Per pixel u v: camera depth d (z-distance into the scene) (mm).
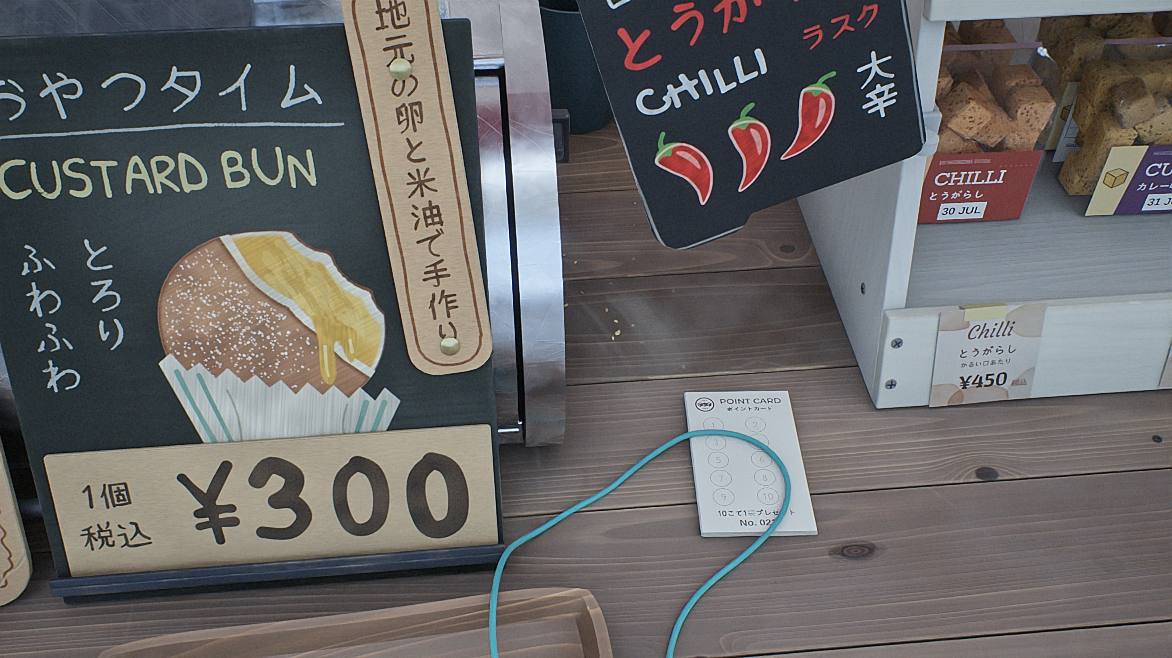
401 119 448
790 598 529
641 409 611
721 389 622
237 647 485
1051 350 601
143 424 490
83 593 509
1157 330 602
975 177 625
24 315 467
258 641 486
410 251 469
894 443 596
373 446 502
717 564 542
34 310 467
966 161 617
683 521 559
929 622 521
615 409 611
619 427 602
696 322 659
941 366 598
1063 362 606
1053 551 549
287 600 526
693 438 592
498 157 485
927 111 537
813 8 443
